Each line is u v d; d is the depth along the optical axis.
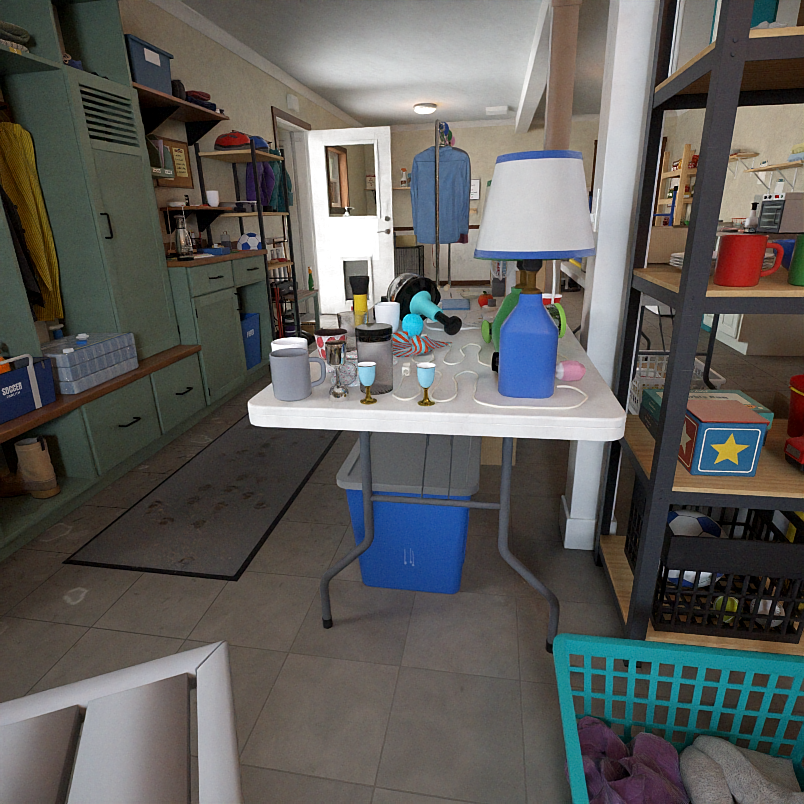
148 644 1.413
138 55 2.534
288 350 1.100
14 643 1.426
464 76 5.187
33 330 1.951
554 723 1.160
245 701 1.236
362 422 1.013
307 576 1.669
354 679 1.288
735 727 1.030
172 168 3.020
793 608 1.237
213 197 3.388
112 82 2.278
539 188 0.877
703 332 4.817
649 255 2.204
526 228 0.890
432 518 1.460
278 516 2.004
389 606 1.529
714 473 1.151
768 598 1.197
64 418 2.061
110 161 2.294
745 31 0.828
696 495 1.116
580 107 6.863
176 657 0.436
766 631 1.228
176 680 0.414
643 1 1.229
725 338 4.384
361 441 1.230
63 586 1.651
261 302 3.754
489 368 1.253
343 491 2.185
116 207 2.342
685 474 1.166
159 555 1.784
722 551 1.177
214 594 1.598
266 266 3.689
